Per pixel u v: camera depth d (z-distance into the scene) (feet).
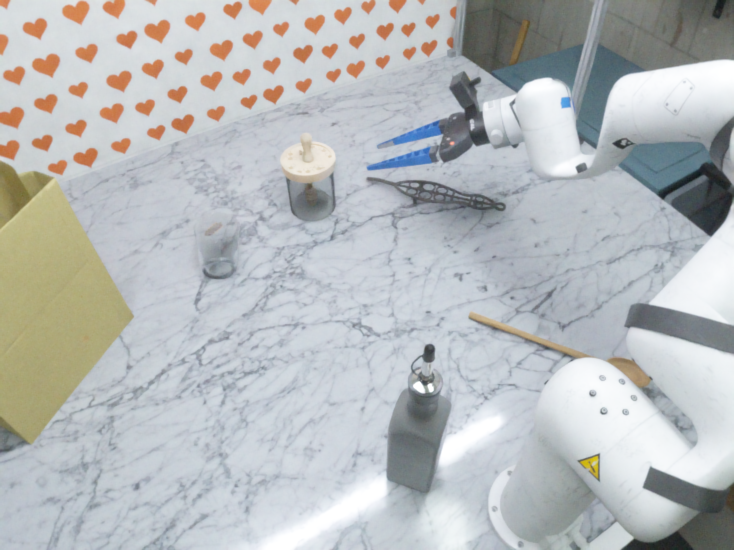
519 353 2.852
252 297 3.113
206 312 3.045
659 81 1.898
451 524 2.286
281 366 2.816
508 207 3.586
